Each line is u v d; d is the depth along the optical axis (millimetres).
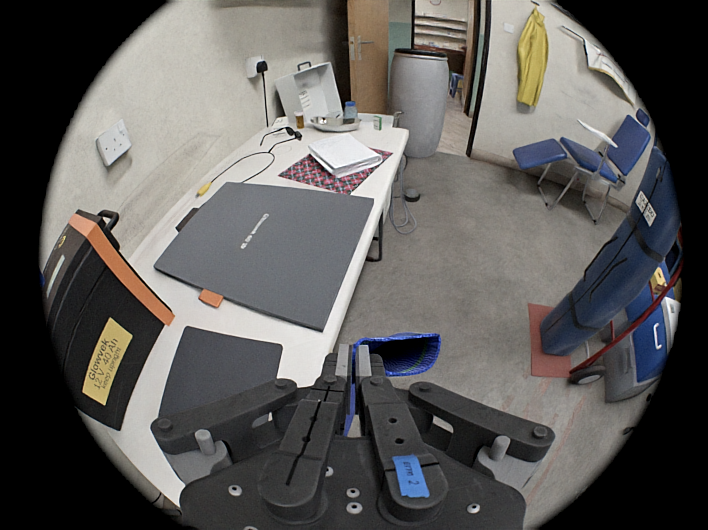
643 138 791
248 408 69
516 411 825
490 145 2025
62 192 226
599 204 1812
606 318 654
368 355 120
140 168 472
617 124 1204
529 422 58
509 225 1565
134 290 283
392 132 832
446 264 1361
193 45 449
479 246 1443
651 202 351
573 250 1407
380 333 1117
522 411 820
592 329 719
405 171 1989
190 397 285
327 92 1240
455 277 1303
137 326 296
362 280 1308
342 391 86
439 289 1258
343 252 447
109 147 329
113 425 194
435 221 1588
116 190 412
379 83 1642
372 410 68
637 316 697
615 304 580
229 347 344
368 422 68
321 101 1245
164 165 554
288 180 637
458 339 1078
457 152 2253
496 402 868
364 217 505
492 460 52
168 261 441
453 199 1742
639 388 537
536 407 817
